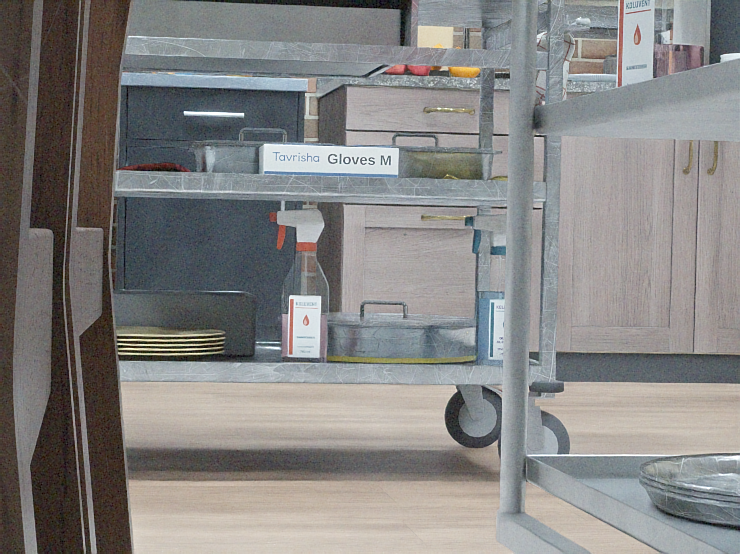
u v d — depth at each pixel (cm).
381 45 311.2
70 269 78.2
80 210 113.0
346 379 301.7
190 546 239.9
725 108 132.0
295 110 517.6
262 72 352.4
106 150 113.0
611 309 520.4
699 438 383.8
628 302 521.1
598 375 526.6
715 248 523.5
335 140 527.1
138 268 512.5
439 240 512.5
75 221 79.8
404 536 251.6
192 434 369.8
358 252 508.5
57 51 59.4
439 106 510.6
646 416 428.5
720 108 132.1
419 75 510.0
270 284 518.0
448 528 259.3
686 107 132.2
